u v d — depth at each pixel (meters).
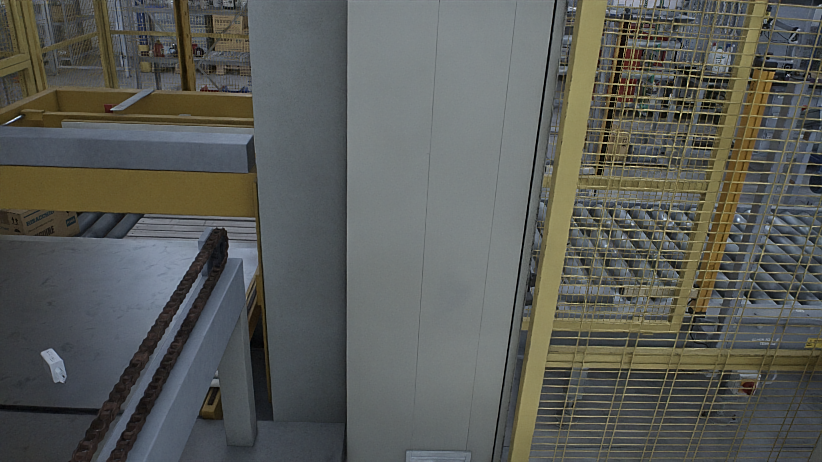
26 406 1.447
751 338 2.520
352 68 1.028
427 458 1.402
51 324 1.749
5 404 1.444
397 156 1.096
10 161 1.448
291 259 1.461
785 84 5.409
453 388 1.323
